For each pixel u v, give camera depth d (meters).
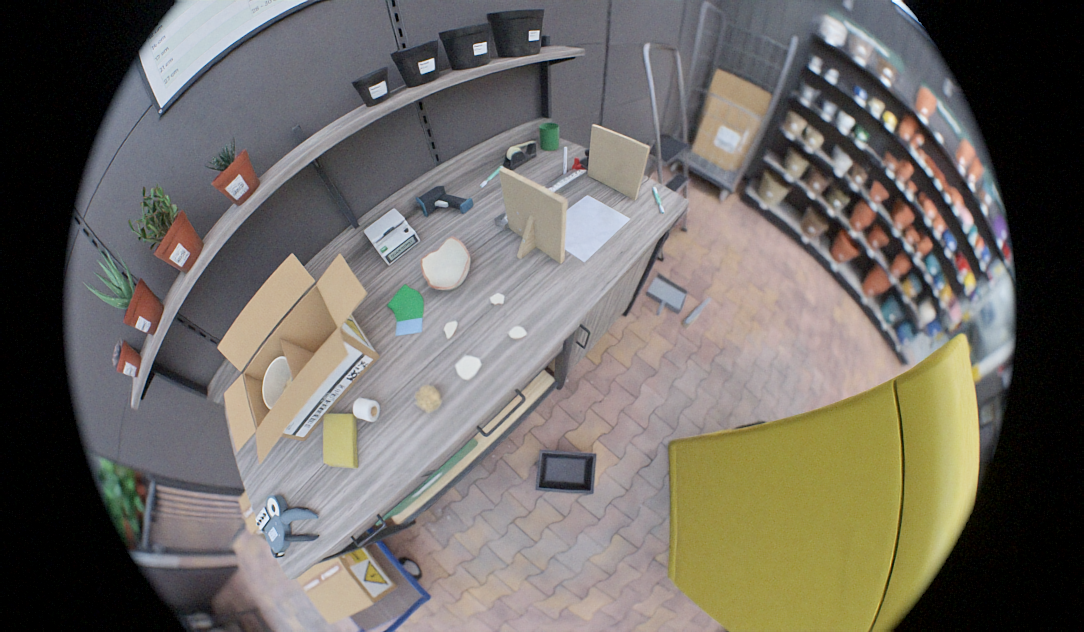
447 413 0.525
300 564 0.297
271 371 0.458
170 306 0.193
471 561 0.943
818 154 1.179
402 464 0.469
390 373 0.569
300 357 0.508
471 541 1.001
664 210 0.794
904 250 0.898
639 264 0.975
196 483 0.355
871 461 0.182
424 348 0.598
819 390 1.201
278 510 0.344
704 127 1.982
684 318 1.543
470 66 0.491
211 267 0.354
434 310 0.646
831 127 1.057
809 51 0.711
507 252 0.723
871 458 0.184
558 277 0.677
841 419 0.296
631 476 1.141
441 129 0.720
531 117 0.944
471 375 0.557
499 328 0.616
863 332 1.346
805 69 0.881
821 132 1.181
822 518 0.247
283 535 0.311
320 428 0.497
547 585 0.874
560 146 1.004
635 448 1.209
